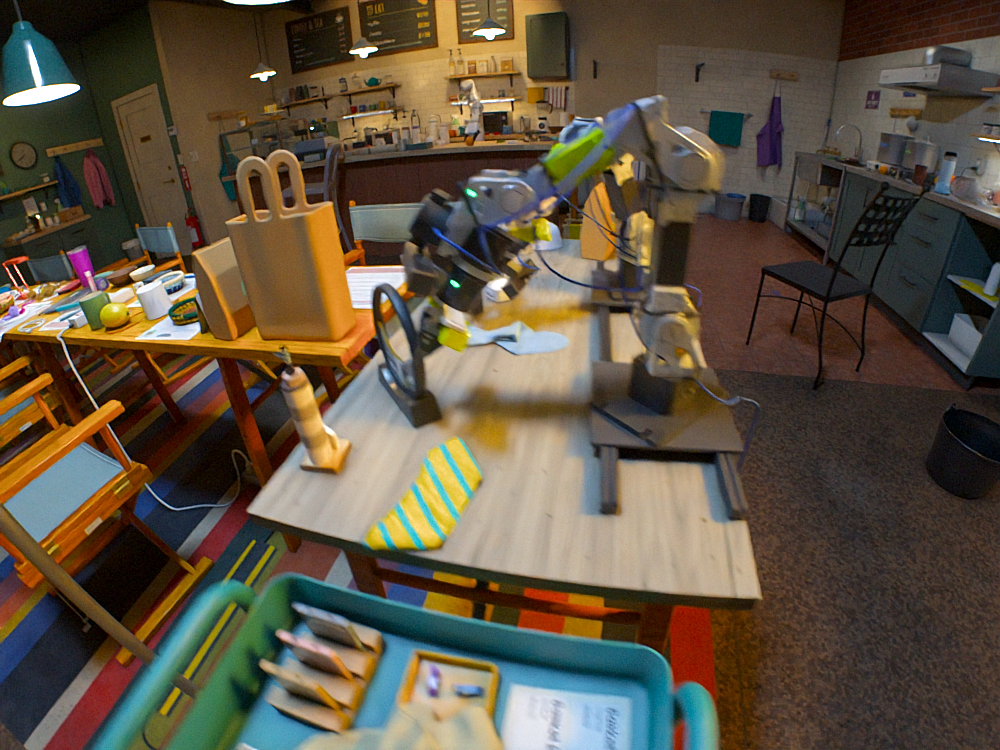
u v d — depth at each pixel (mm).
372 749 324
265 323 865
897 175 2333
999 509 1148
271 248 762
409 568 1264
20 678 845
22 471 703
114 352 2694
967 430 1326
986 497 1205
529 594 1174
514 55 4512
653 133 408
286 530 514
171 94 3789
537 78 4543
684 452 573
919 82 2031
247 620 374
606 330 834
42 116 3428
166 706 856
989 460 1089
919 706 734
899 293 2307
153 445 1784
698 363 588
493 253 524
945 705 716
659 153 419
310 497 540
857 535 1192
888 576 1048
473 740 316
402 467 583
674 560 436
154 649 990
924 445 1483
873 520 1228
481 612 674
